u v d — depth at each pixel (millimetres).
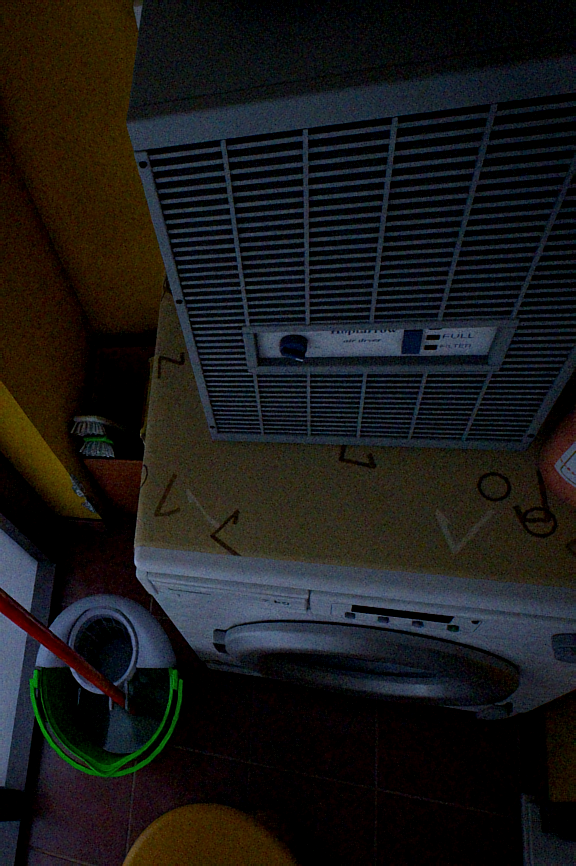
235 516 945
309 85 474
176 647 1745
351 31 476
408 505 872
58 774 1752
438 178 519
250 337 734
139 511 1002
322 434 898
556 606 785
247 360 774
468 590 820
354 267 620
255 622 1130
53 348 1484
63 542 1929
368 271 614
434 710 1508
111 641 1657
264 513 932
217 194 570
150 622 1497
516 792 1414
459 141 484
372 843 1474
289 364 770
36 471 1624
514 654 979
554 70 424
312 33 487
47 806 1737
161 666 1458
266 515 931
